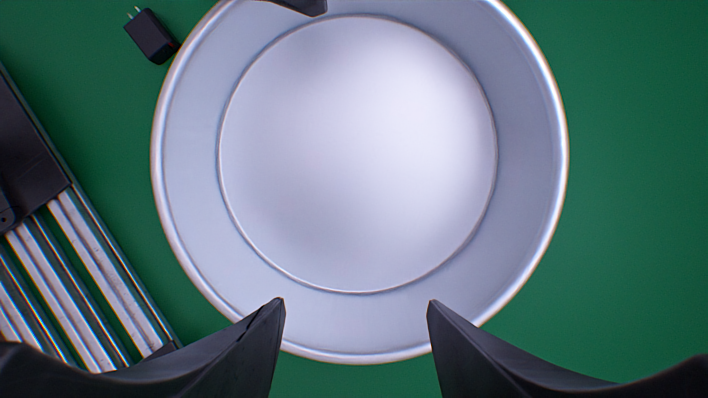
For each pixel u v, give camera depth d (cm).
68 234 43.8
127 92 46.3
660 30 41.2
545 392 6.2
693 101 40.9
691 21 40.9
